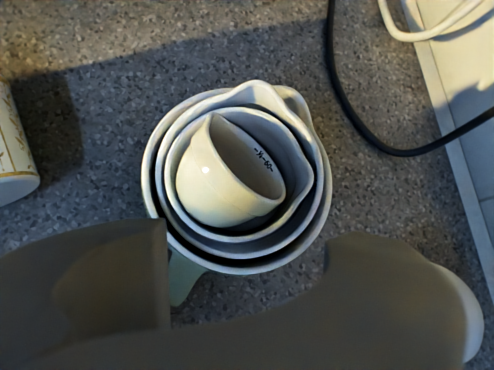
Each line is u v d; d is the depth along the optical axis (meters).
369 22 0.404
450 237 0.374
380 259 0.099
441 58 0.394
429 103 0.399
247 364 0.060
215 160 0.229
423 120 0.393
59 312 0.071
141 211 0.322
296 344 0.064
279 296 0.331
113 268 0.105
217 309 0.318
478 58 0.357
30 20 0.334
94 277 0.097
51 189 0.311
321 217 0.274
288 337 0.065
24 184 0.271
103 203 0.317
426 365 0.060
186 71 0.353
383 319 0.070
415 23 0.410
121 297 0.109
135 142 0.332
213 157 0.230
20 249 0.096
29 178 0.265
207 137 0.235
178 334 0.066
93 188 0.318
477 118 0.325
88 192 0.316
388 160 0.377
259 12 0.380
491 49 0.344
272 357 0.061
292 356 0.061
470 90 0.369
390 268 0.092
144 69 0.346
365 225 0.359
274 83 0.368
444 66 0.392
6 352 0.061
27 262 0.088
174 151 0.261
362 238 0.122
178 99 0.347
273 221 0.263
